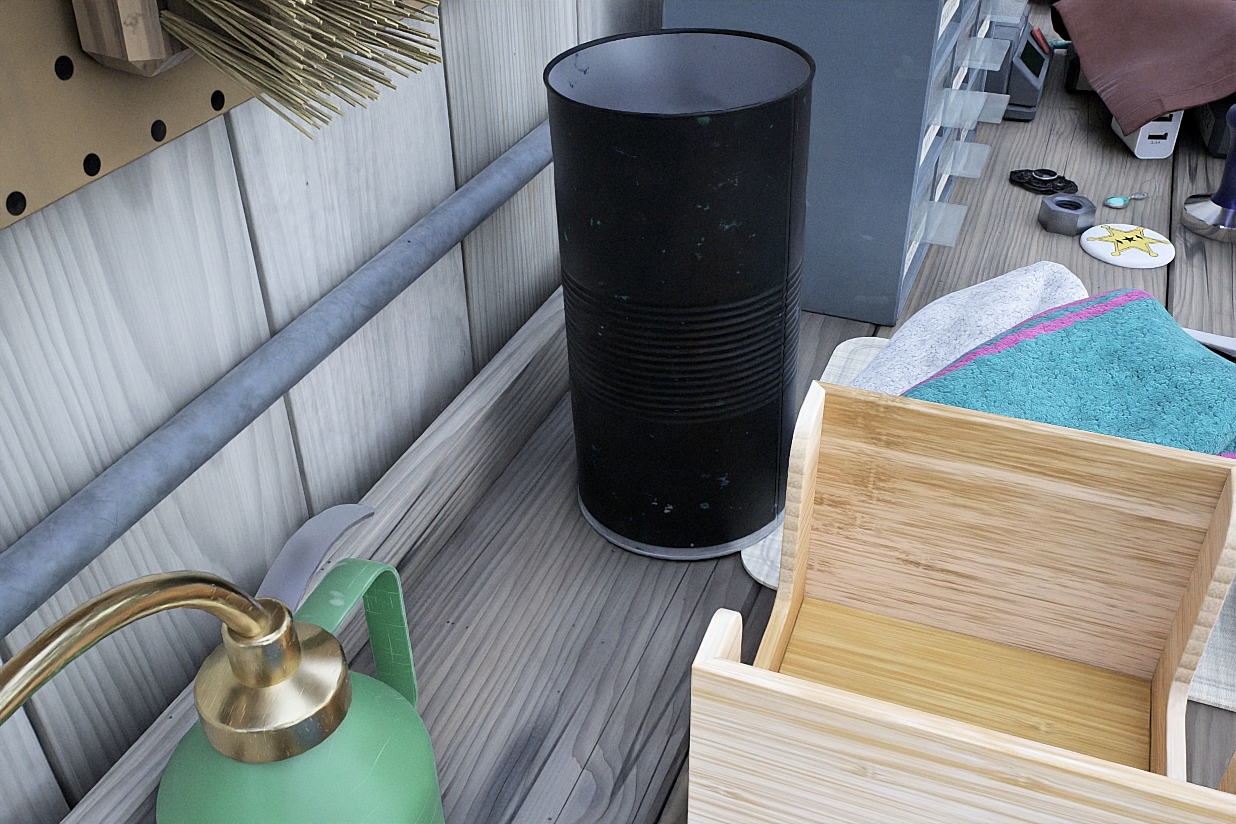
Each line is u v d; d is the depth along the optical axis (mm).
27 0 272
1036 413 484
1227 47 832
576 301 458
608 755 420
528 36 568
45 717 362
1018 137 899
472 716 435
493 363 554
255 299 414
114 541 347
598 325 453
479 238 565
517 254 609
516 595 488
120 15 271
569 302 466
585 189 422
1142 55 892
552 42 595
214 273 391
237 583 440
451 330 558
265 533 450
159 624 402
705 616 477
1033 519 413
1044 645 444
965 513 422
